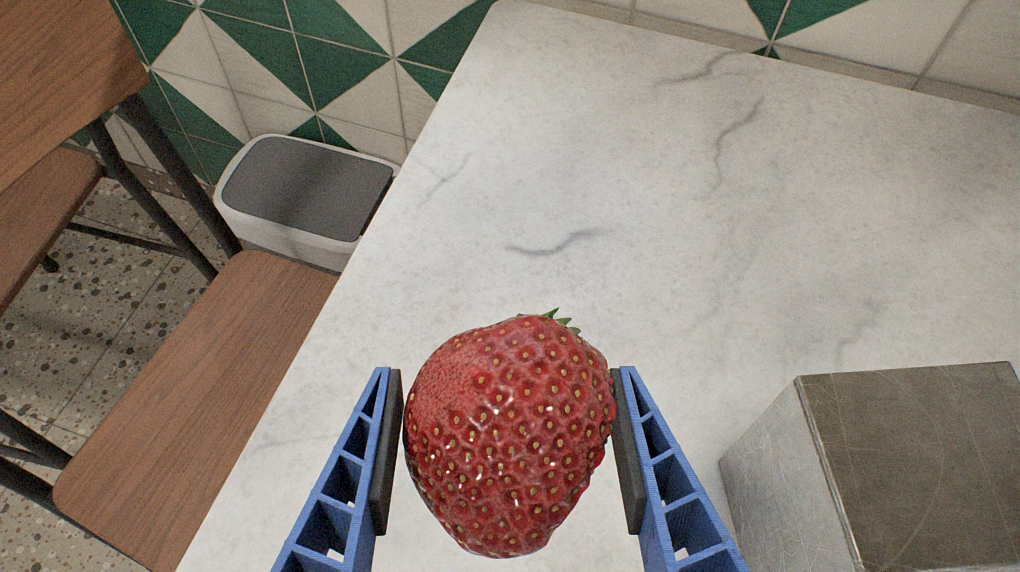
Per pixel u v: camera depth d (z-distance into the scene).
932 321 0.491
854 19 0.680
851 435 0.311
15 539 1.119
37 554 1.108
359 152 1.130
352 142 1.114
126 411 0.757
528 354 0.124
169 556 0.681
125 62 0.654
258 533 0.412
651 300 0.497
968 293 0.503
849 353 0.477
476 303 0.495
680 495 0.120
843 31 0.694
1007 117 0.594
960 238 0.528
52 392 1.250
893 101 0.603
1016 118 0.594
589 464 0.125
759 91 0.608
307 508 0.111
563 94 0.604
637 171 0.560
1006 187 0.554
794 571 0.341
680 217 0.536
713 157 0.568
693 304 0.496
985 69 0.677
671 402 0.457
